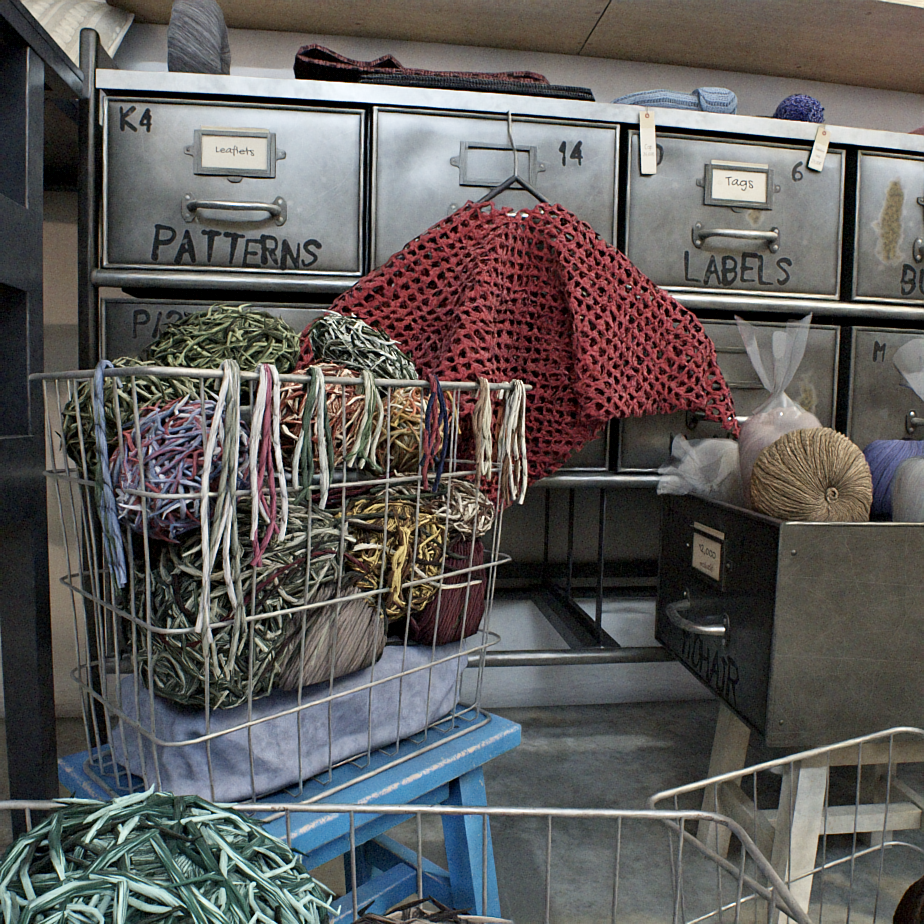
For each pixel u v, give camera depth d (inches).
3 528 30.60
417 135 37.92
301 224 38.04
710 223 40.90
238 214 37.58
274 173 37.47
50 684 32.46
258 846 14.26
